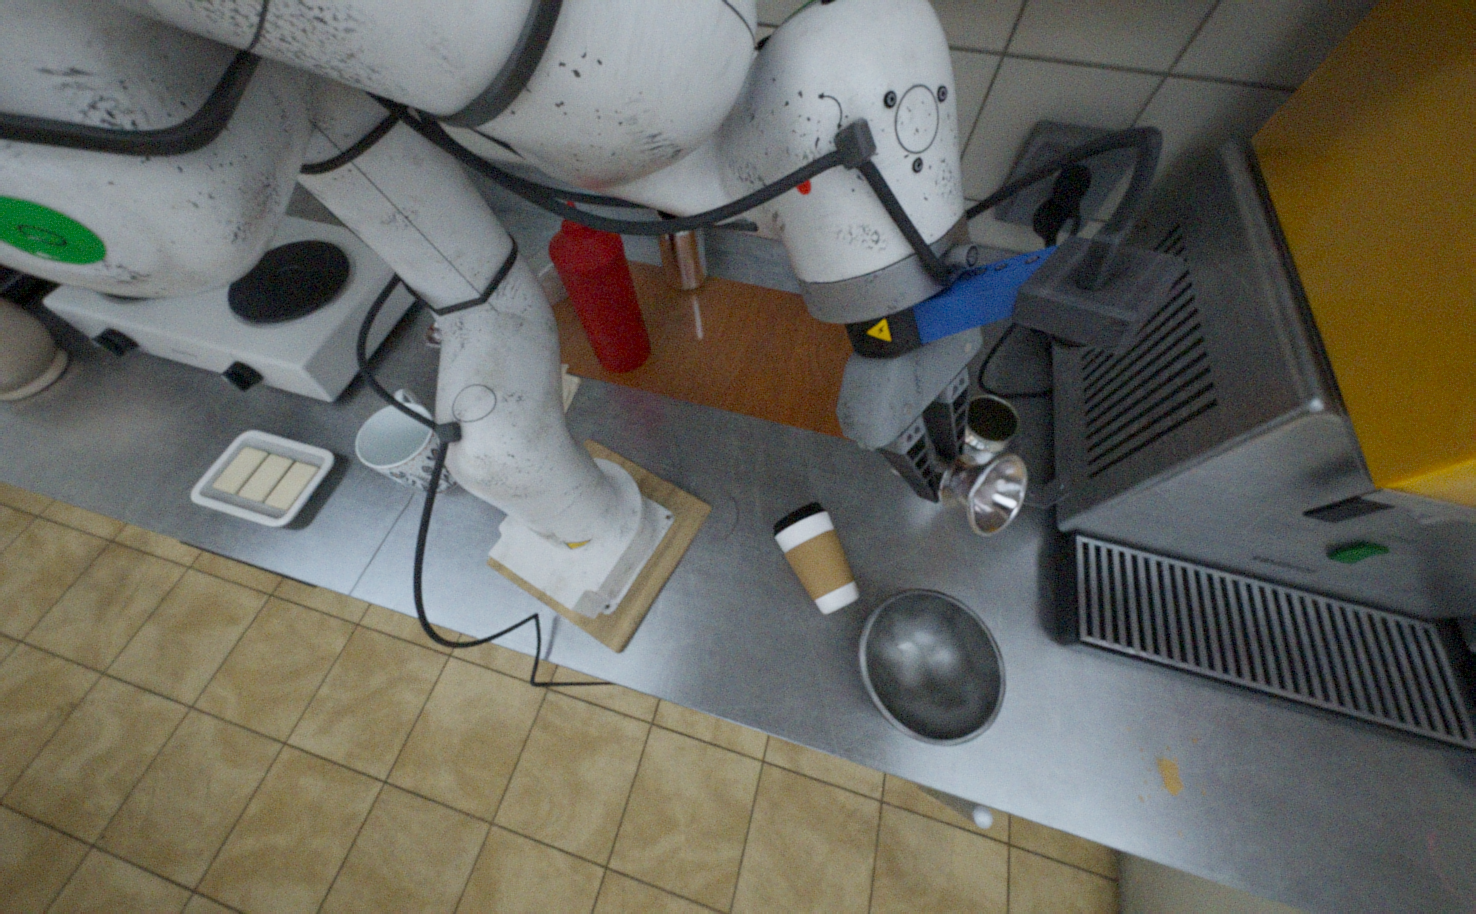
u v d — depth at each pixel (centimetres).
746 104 17.4
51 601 139.4
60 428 62.3
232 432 61.8
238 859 111.7
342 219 27.2
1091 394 52.5
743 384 64.2
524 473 29.8
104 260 13.2
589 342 67.8
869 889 108.2
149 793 117.7
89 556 145.5
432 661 131.0
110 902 108.3
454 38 10.9
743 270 74.6
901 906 106.8
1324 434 30.4
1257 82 42.9
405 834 113.5
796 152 16.4
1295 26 39.4
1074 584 48.7
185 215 13.2
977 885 108.3
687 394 63.6
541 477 31.2
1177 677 46.7
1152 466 40.8
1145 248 49.2
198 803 116.7
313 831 114.0
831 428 61.0
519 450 29.0
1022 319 16.7
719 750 120.8
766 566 53.2
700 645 49.5
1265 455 33.5
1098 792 43.4
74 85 11.0
